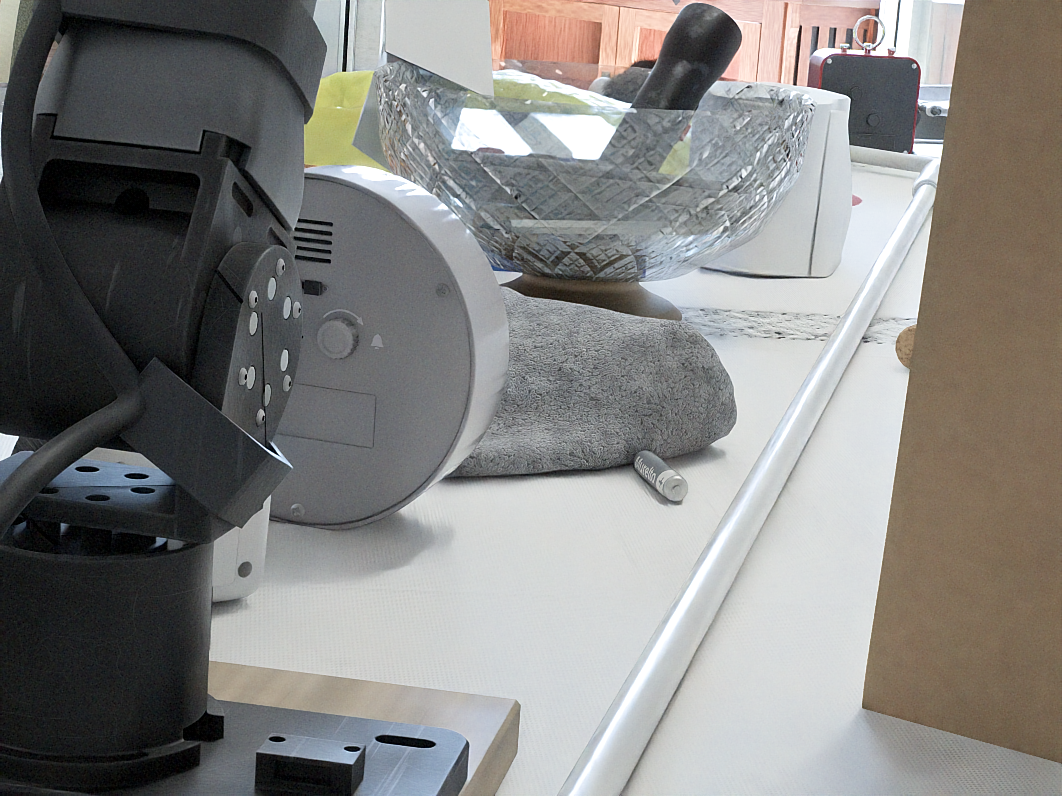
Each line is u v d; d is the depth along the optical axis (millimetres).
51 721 607
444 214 935
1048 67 740
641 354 1066
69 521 610
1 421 625
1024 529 754
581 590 889
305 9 643
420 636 827
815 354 1331
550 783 707
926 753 752
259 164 623
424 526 955
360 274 917
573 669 805
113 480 629
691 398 1070
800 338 1371
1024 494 753
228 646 803
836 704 790
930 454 769
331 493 938
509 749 706
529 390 1065
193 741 641
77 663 604
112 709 608
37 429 625
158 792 606
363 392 926
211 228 604
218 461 597
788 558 947
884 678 784
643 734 720
